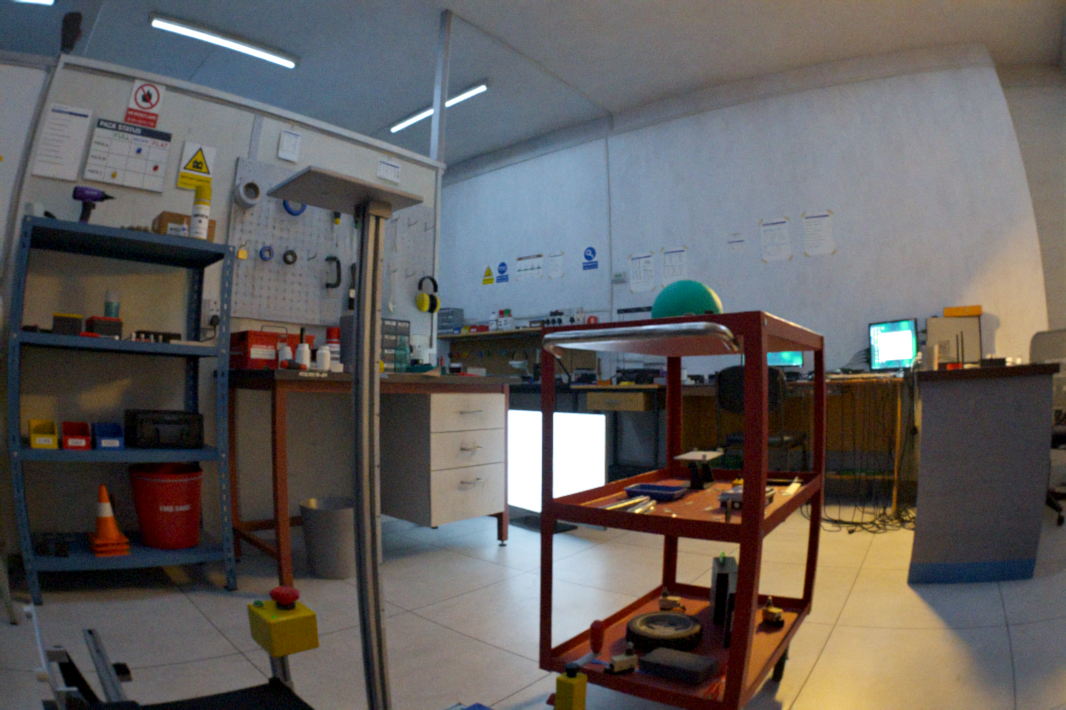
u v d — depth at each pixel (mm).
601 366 4589
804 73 3584
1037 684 627
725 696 776
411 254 2899
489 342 5369
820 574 1862
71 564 1235
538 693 1180
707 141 4097
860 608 1471
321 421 2461
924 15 2588
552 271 4973
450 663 1333
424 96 4360
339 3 3018
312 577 1938
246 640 1316
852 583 1706
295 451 2345
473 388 2443
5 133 1309
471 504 2364
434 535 2694
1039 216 2673
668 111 4325
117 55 3036
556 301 4924
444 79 3144
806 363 3539
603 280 4634
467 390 2415
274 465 1724
